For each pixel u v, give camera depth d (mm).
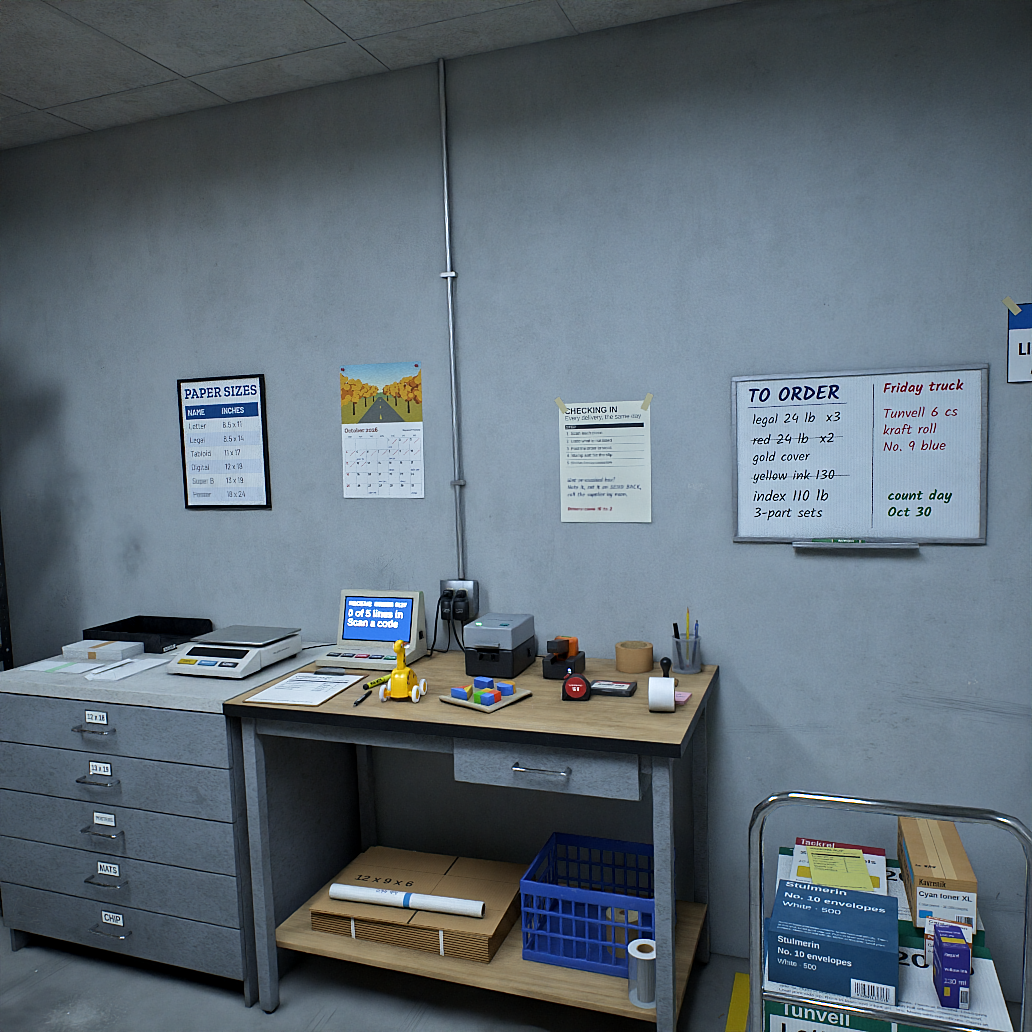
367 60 2646
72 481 3332
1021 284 2193
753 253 2408
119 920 2548
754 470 2451
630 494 2587
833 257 2338
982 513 2258
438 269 2733
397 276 2784
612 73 2493
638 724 2037
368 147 2777
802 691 2472
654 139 2470
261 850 2361
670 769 1957
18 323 3353
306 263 2893
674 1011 2010
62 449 3335
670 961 1987
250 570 3085
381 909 2419
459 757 2120
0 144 3240
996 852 2335
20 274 3327
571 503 2652
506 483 2722
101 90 2792
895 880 2179
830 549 2410
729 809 2575
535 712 2153
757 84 2363
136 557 3258
